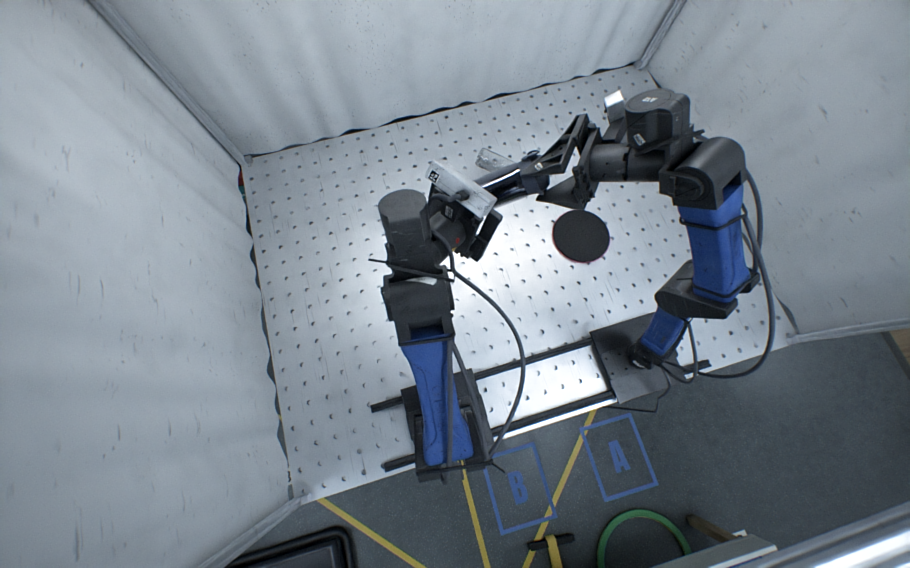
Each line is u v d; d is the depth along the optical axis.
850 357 1.768
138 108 0.731
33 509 0.376
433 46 0.995
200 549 0.579
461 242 0.515
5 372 0.381
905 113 0.696
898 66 0.691
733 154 0.448
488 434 0.912
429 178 0.447
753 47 0.925
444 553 1.534
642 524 1.566
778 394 1.719
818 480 1.617
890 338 1.792
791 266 0.986
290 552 1.532
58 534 0.388
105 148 0.621
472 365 0.985
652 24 1.145
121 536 0.454
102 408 0.480
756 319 1.024
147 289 0.620
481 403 0.923
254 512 0.744
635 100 0.480
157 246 0.669
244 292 0.947
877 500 1.595
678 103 0.441
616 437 1.663
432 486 1.604
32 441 0.389
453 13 0.918
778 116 0.910
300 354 0.992
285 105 1.021
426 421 0.452
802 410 1.699
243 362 0.870
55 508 0.394
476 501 1.588
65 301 0.469
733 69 0.988
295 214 1.109
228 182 1.056
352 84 1.024
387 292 0.426
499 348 0.998
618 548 1.541
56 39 0.577
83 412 0.454
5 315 0.402
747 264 1.069
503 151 1.175
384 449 0.926
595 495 1.597
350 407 0.954
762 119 0.947
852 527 0.208
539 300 1.037
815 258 0.922
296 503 0.864
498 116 1.213
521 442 1.656
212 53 0.834
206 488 0.618
